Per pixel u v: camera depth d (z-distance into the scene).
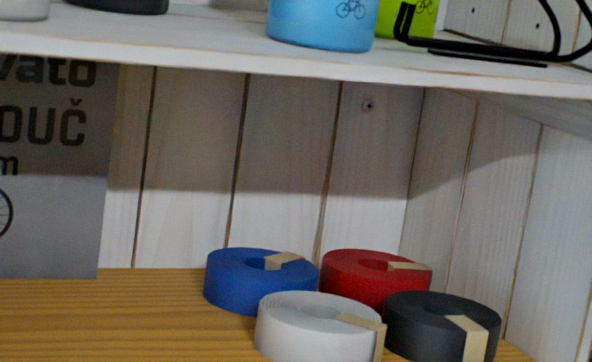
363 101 1.073
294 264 0.990
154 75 0.991
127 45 0.695
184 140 1.013
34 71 0.914
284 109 1.044
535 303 0.943
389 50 0.863
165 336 0.874
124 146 0.993
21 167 0.928
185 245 1.038
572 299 0.903
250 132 1.036
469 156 1.036
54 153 0.936
